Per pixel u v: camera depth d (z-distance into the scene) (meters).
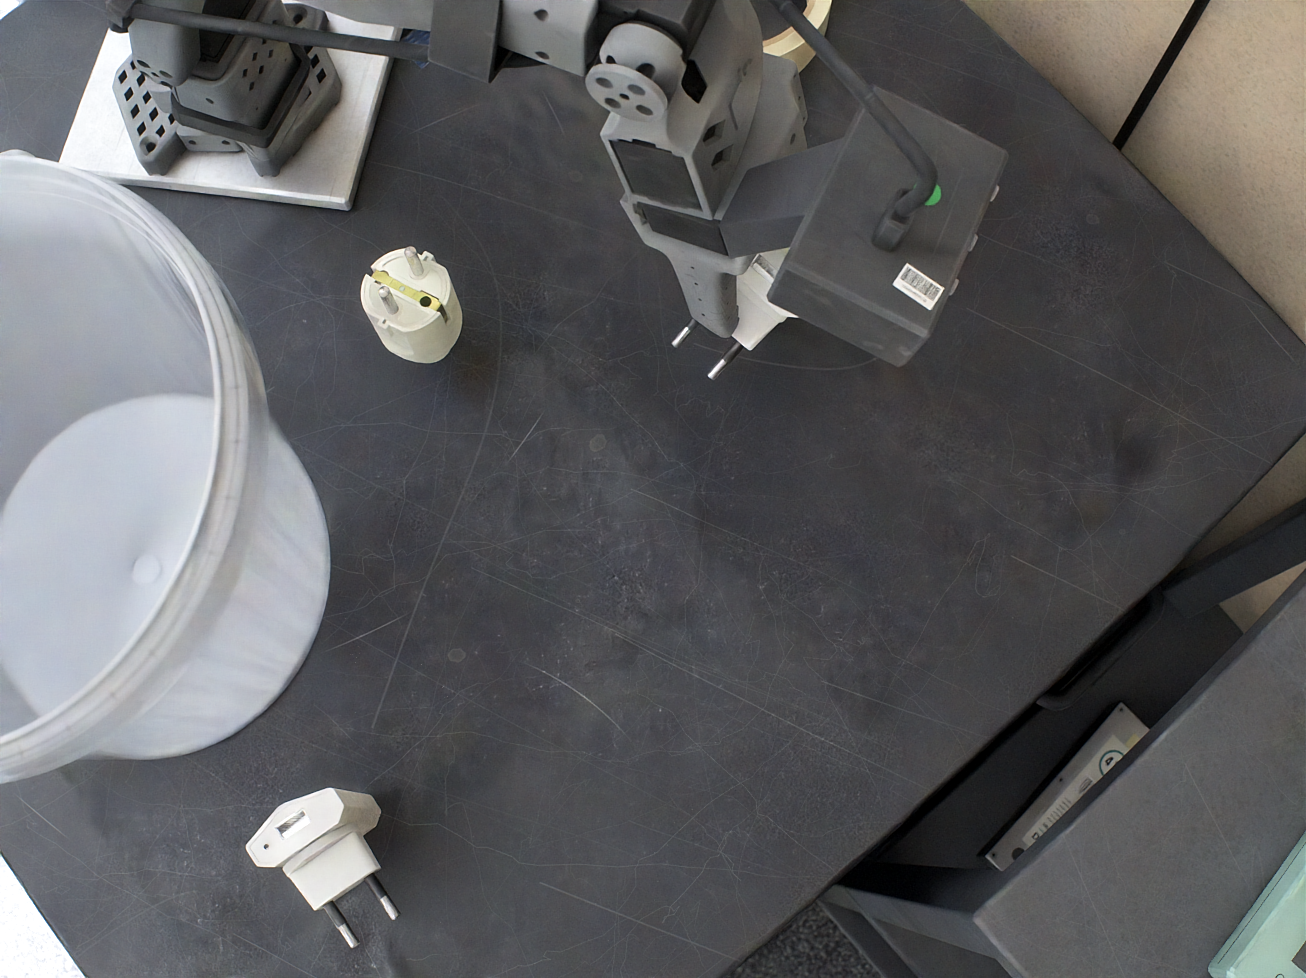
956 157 0.384
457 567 0.570
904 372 0.590
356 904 0.534
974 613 0.563
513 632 0.563
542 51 0.384
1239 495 0.575
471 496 0.577
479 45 0.378
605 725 0.553
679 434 0.583
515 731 0.552
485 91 0.627
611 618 0.564
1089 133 0.620
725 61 0.400
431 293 0.538
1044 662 0.557
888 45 0.632
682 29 0.368
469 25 0.374
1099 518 0.572
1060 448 0.580
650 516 0.575
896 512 0.574
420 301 0.539
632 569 0.569
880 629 0.561
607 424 0.585
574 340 0.595
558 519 0.575
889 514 0.574
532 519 0.575
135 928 0.531
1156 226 0.607
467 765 0.549
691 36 0.375
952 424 0.584
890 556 0.569
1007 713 0.552
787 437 0.583
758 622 0.563
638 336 0.595
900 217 0.359
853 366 0.591
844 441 0.582
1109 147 0.618
